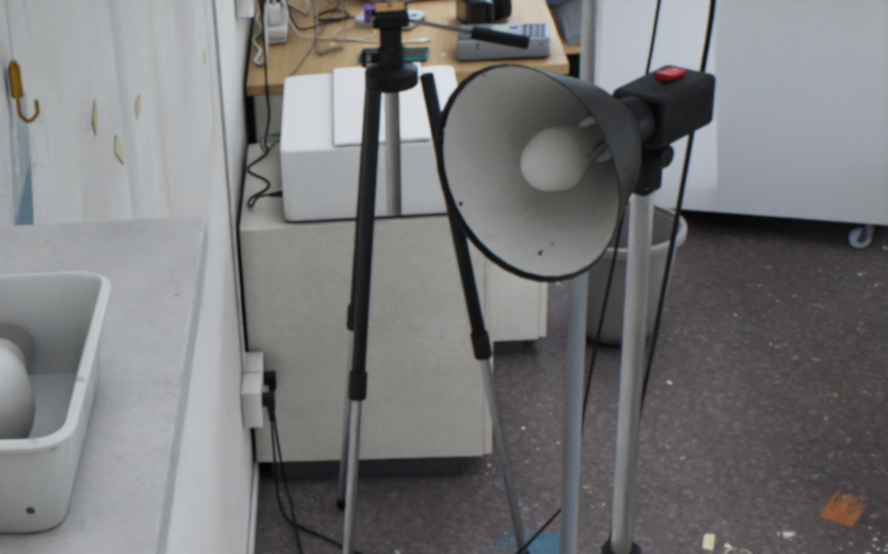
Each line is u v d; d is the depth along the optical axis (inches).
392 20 104.03
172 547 79.73
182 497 84.88
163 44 83.79
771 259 164.07
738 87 160.53
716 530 126.99
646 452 137.36
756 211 165.96
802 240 166.77
